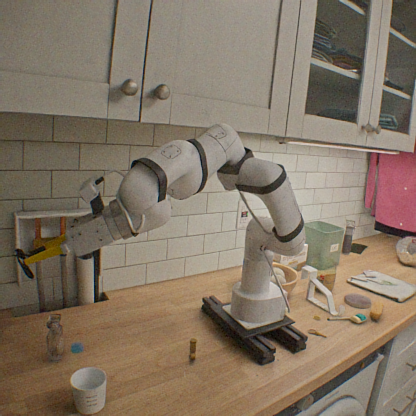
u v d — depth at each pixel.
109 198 1.050
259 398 0.720
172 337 0.907
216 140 0.738
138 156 1.089
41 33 0.584
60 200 0.951
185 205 1.240
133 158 1.079
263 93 0.971
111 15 0.662
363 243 2.002
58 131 0.913
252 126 0.957
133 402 0.656
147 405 0.655
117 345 0.833
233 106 0.902
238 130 0.928
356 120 1.291
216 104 0.867
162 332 0.923
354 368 1.099
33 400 0.606
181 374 0.766
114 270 1.102
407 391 1.505
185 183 0.679
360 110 1.286
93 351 0.792
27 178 0.880
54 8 0.589
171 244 1.231
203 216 1.301
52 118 0.896
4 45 0.548
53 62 0.610
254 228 0.923
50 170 0.918
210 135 0.742
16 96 0.573
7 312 0.876
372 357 1.180
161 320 0.981
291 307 1.158
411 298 1.311
